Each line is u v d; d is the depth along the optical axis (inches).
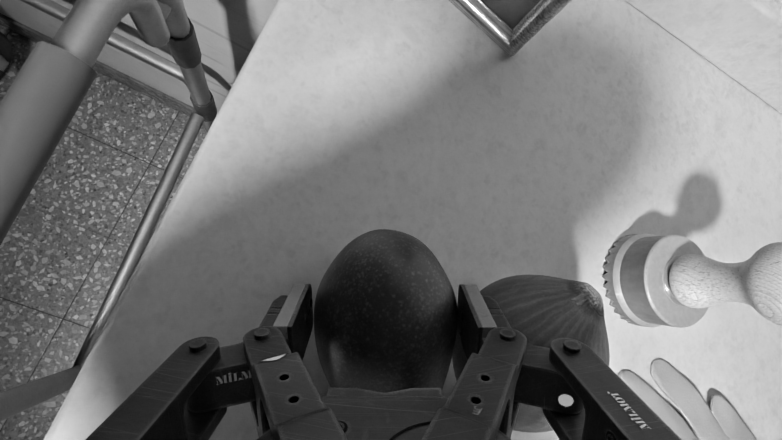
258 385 4.11
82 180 37.84
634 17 11.76
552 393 4.87
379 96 9.12
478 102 9.88
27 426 34.65
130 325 7.22
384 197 8.89
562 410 4.88
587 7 11.27
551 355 4.90
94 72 11.05
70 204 37.35
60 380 18.15
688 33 11.82
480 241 9.47
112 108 39.24
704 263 8.86
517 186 9.94
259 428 4.55
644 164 11.24
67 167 37.60
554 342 5.01
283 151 8.36
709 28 11.43
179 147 23.17
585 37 11.12
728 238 11.89
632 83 11.45
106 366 7.05
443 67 9.70
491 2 9.56
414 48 9.52
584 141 10.71
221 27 22.98
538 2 9.07
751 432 10.99
